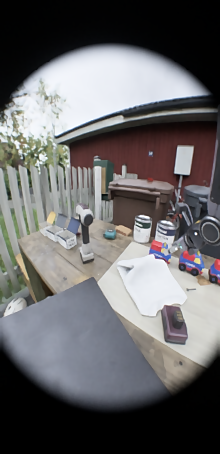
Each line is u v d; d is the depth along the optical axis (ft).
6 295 3.109
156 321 0.889
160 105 7.141
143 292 1.123
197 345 0.693
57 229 2.197
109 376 0.520
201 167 8.047
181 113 6.822
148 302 1.024
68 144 16.415
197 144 7.766
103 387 0.477
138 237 2.067
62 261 1.544
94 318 0.812
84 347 0.640
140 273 1.226
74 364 0.556
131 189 2.531
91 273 1.382
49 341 0.640
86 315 0.827
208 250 2.056
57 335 0.680
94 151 13.957
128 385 0.486
